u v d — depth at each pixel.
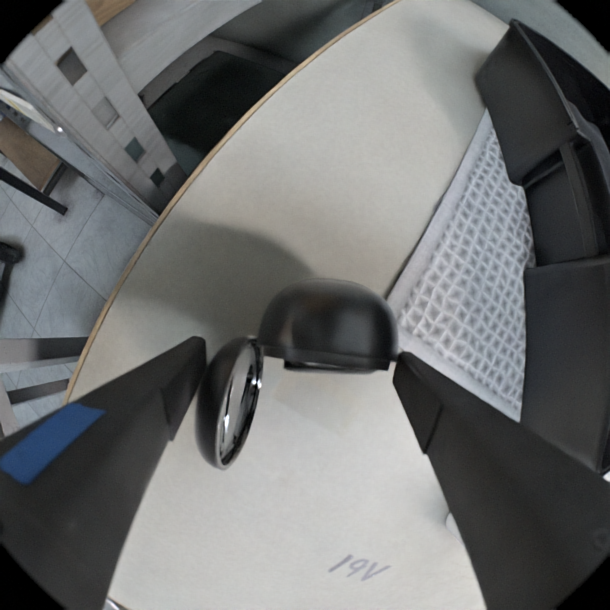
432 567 0.134
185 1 0.085
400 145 0.149
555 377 0.115
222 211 0.139
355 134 0.147
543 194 0.134
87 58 0.064
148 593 0.117
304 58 0.456
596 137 0.144
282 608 0.124
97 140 0.105
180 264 0.136
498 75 0.129
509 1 0.146
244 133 0.143
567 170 0.101
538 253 0.145
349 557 0.131
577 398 0.097
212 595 0.122
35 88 0.052
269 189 0.142
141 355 0.132
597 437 0.077
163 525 0.125
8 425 0.173
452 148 0.152
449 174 0.150
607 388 0.078
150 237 0.137
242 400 0.122
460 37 0.165
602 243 0.091
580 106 0.141
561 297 0.114
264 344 0.086
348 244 0.143
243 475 0.131
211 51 0.451
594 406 0.085
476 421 0.056
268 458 0.133
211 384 0.077
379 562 0.132
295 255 0.140
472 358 0.141
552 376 0.118
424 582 0.132
